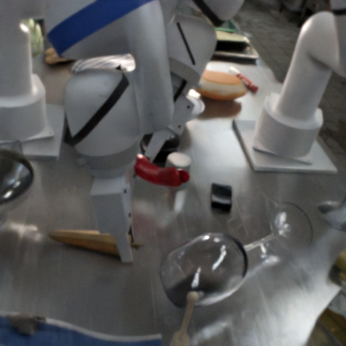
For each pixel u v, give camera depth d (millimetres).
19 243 588
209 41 657
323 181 844
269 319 558
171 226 667
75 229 627
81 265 576
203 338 519
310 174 857
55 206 658
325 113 3022
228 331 533
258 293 590
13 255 570
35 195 670
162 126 473
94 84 435
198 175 788
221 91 1017
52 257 578
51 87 963
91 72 448
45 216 638
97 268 577
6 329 483
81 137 454
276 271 629
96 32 421
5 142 740
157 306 544
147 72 437
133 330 511
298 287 611
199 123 947
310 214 752
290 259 654
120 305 536
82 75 446
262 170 834
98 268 577
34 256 575
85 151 470
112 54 454
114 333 504
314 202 783
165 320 530
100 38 426
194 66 656
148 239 636
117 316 523
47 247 591
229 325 540
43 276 551
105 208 482
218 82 1012
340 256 635
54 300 526
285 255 659
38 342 477
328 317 550
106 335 498
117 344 491
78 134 451
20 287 532
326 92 3340
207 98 1055
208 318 543
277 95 931
